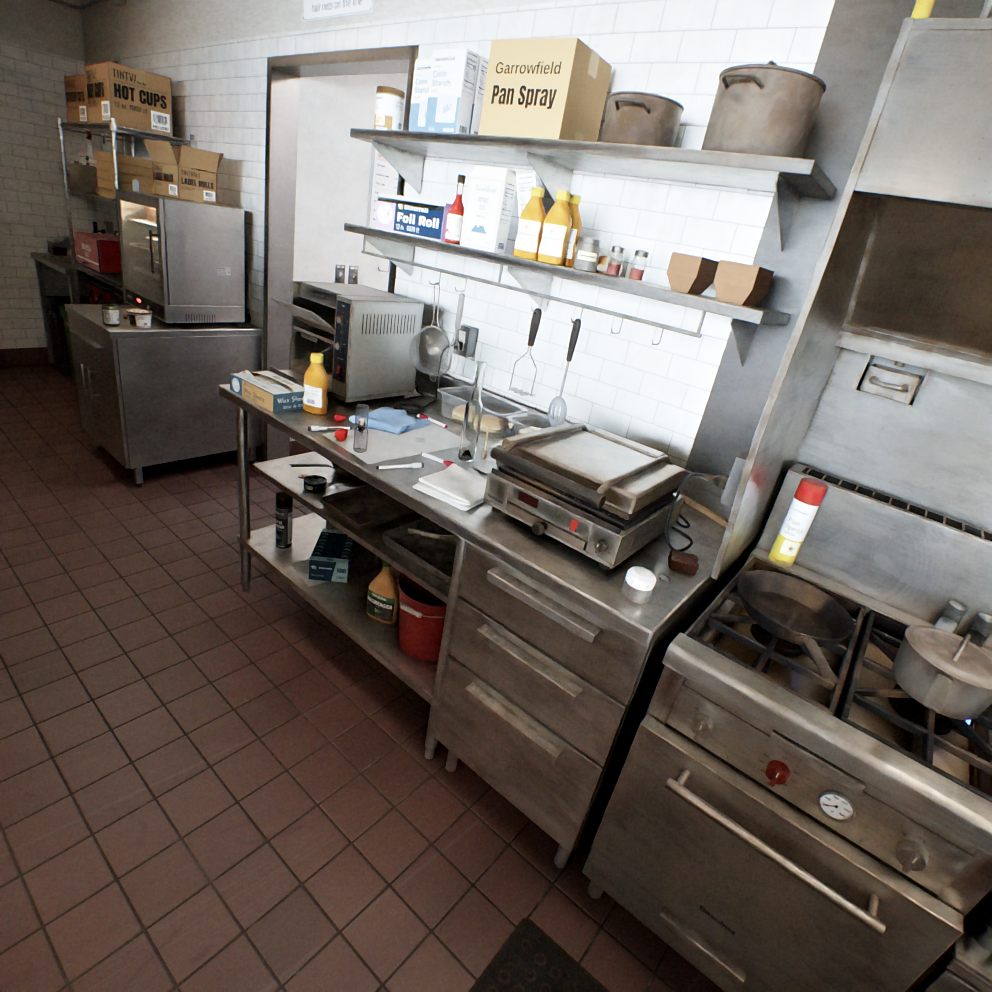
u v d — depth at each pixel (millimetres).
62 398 3923
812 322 1009
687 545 1453
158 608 2187
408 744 1827
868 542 1366
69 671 1832
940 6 1166
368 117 3094
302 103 2788
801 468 1477
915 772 866
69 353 4132
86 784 1502
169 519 2773
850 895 942
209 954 1209
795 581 1305
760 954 1086
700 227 1598
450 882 1452
